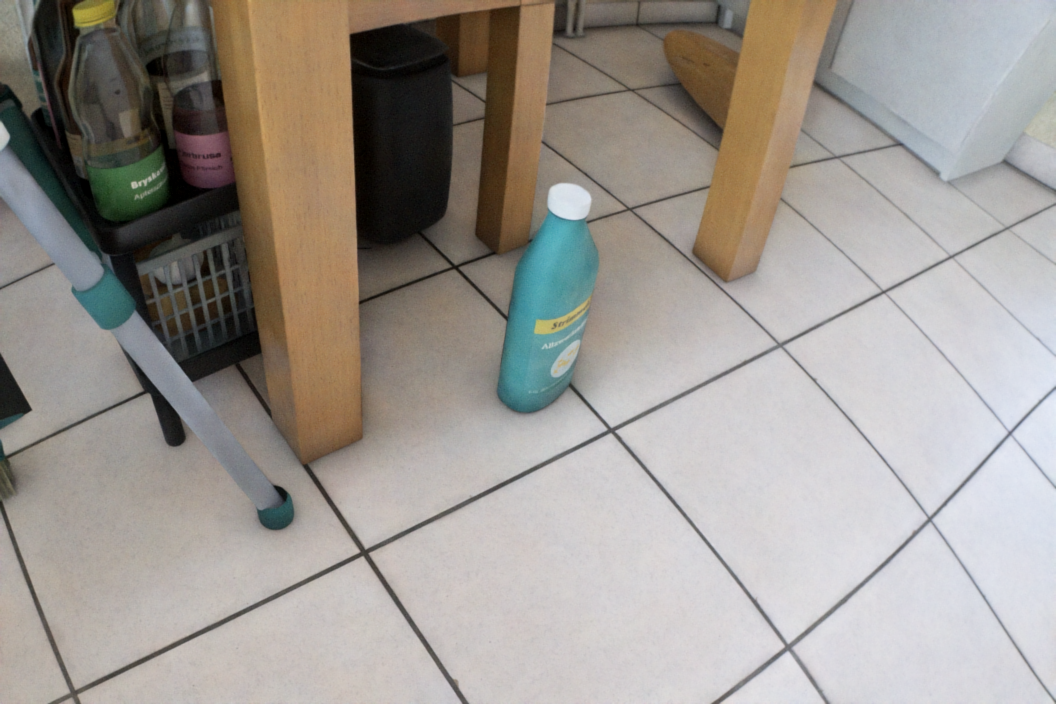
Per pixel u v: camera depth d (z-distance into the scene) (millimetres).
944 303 1008
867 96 1305
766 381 914
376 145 875
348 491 851
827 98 1367
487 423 889
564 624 766
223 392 926
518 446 872
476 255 1032
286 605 788
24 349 982
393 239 1002
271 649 766
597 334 955
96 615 790
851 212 1119
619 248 1039
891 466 846
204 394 926
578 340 838
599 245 1042
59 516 850
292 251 631
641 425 882
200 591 799
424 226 1015
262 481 781
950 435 869
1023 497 814
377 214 964
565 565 798
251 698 742
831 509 818
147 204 638
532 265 735
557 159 1153
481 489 846
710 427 879
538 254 727
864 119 1330
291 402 790
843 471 843
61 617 790
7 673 760
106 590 803
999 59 998
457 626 770
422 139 889
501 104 844
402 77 804
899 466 845
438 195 981
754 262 995
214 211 667
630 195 1105
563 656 750
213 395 924
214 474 869
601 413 892
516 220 989
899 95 1192
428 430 887
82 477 875
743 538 804
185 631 778
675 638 752
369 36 804
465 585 792
